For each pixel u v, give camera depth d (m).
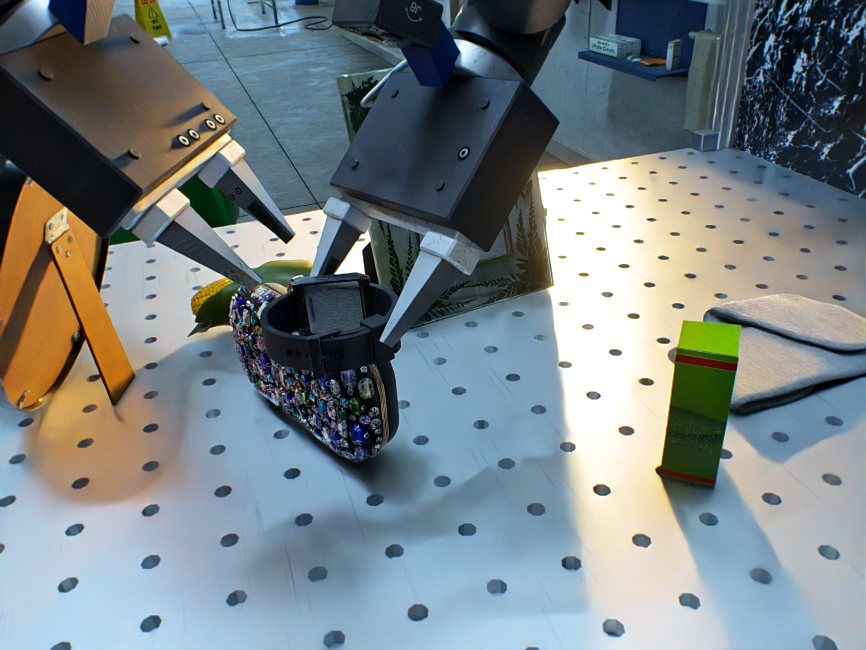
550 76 3.993
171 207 0.369
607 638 0.408
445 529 0.485
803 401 0.583
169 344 0.714
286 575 0.459
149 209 0.363
